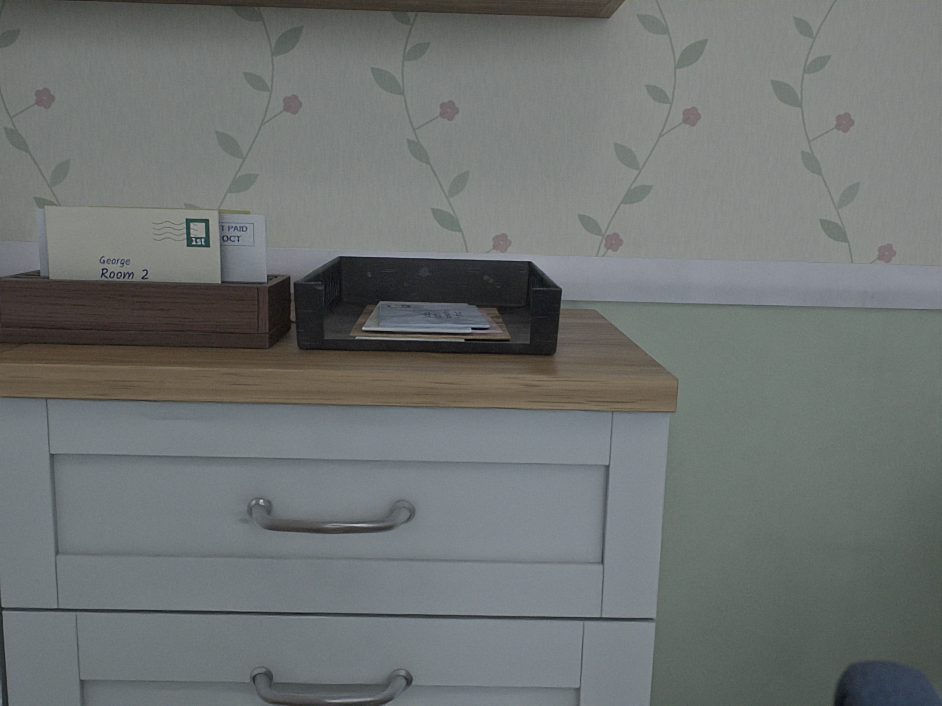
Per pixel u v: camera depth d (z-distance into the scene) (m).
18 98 1.191
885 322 1.267
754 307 1.260
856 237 1.246
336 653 0.834
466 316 0.997
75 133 1.201
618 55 1.197
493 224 1.233
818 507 1.314
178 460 0.807
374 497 0.816
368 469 0.812
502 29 1.188
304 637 0.831
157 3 1.174
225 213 0.902
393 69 1.194
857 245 1.248
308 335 0.862
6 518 0.805
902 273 1.244
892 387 1.284
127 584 0.818
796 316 1.263
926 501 1.316
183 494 0.812
